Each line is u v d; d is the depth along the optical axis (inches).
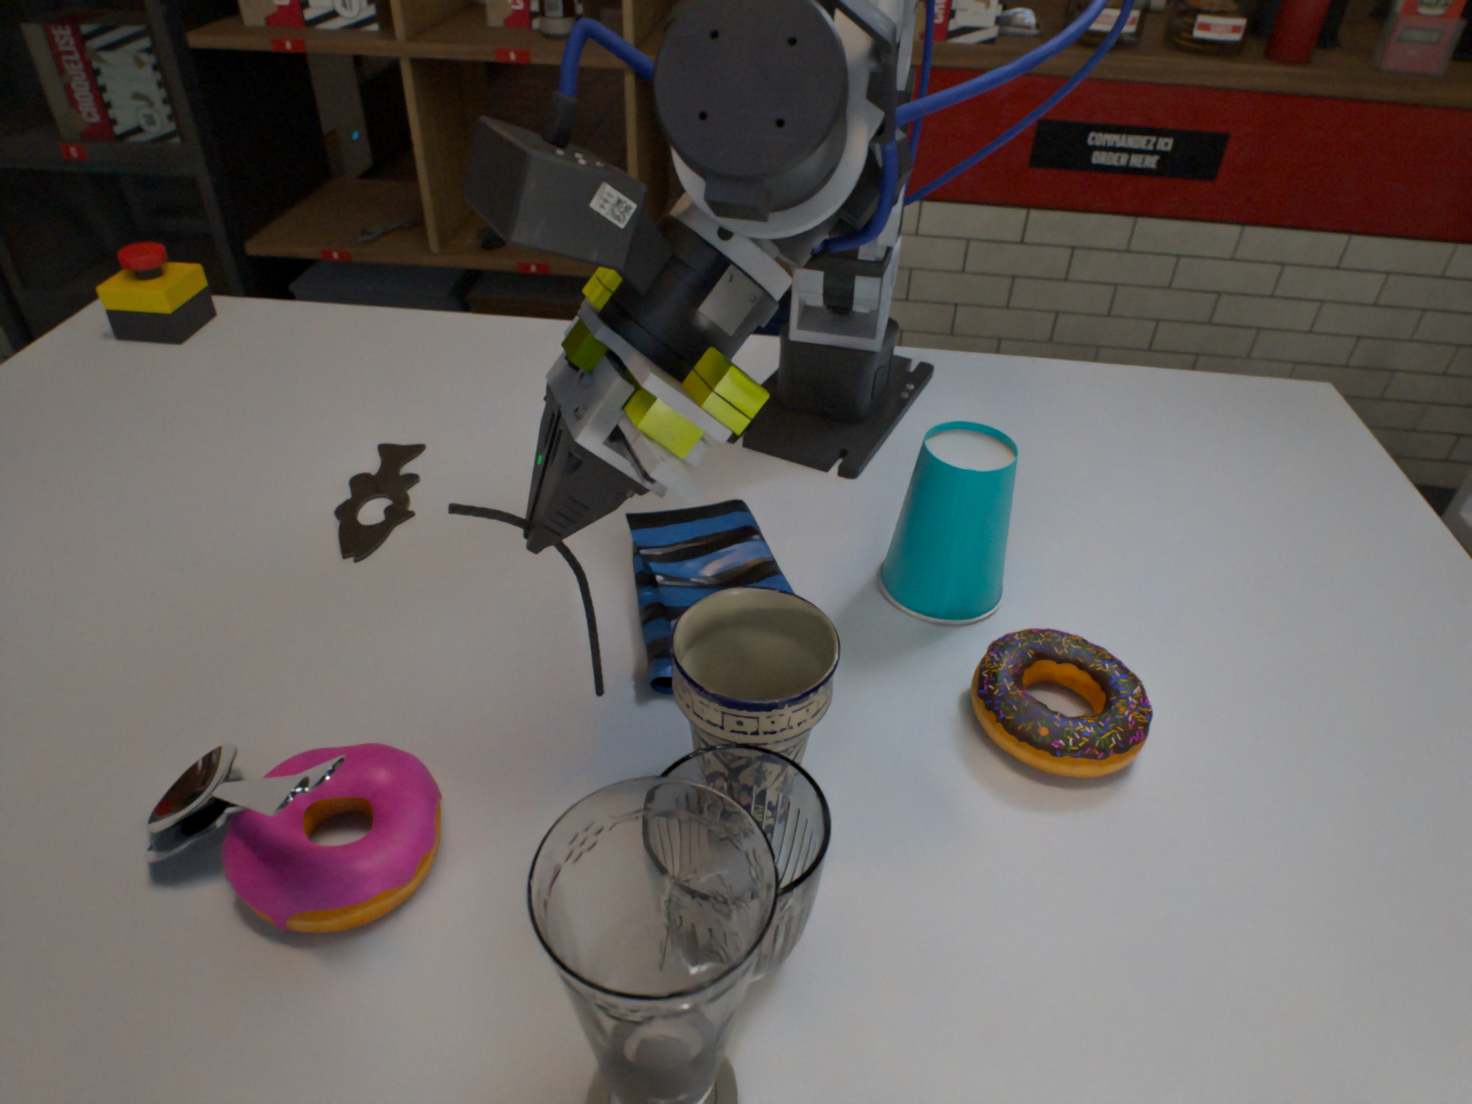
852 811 20.34
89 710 21.59
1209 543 28.36
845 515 28.71
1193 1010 17.17
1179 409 34.72
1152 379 36.49
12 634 23.37
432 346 36.19
